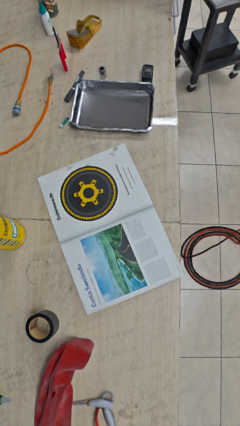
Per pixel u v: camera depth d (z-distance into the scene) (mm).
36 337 601
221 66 1581
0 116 790
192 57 1576
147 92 780
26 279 679
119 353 630
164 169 728
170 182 719
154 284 658
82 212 704
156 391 606
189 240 1541
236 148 1664
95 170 732
